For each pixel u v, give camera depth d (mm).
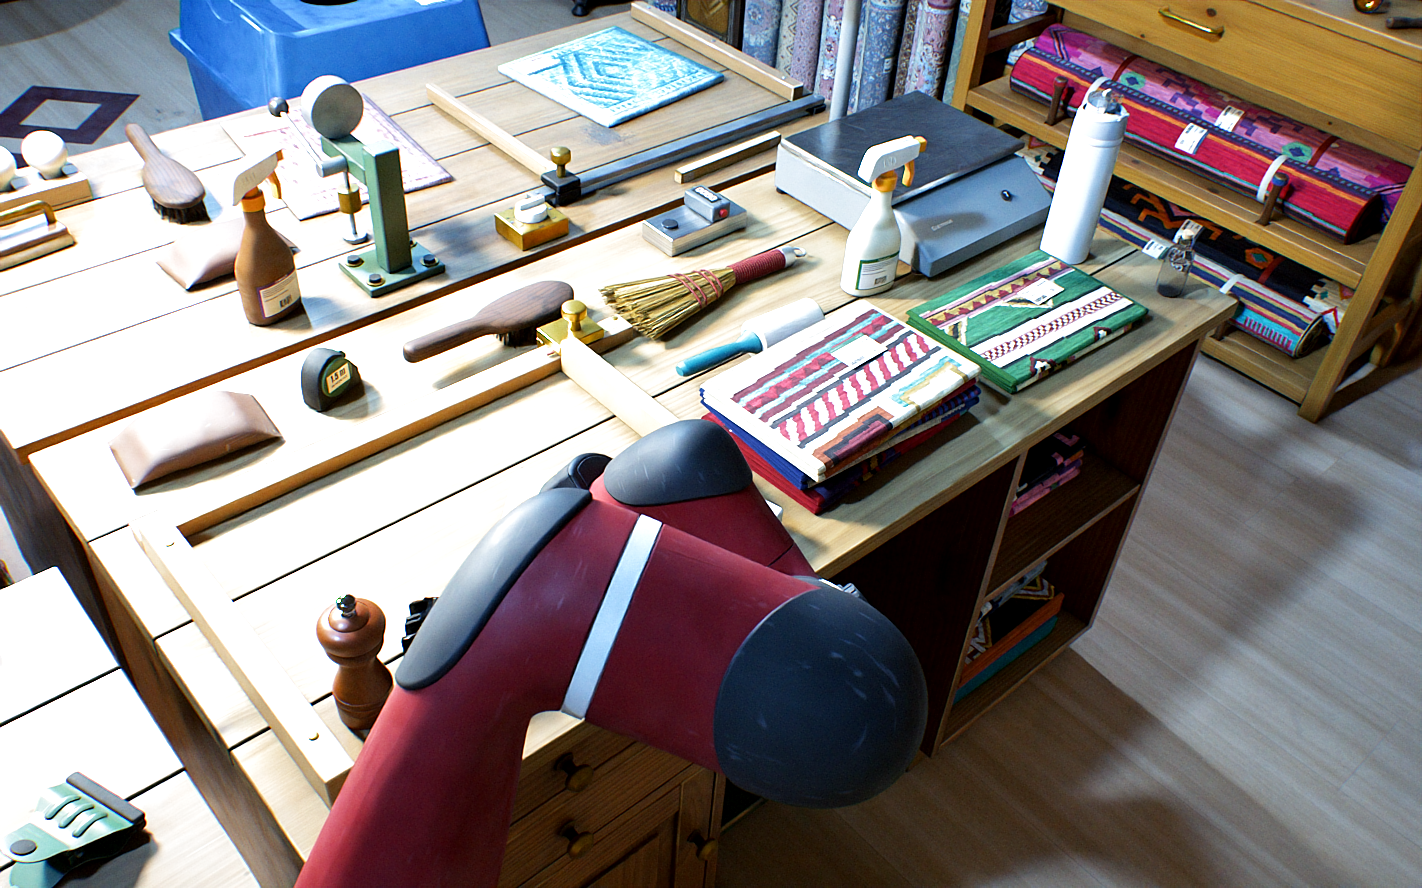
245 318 1653
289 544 1316
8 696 1099
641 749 1327
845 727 554
